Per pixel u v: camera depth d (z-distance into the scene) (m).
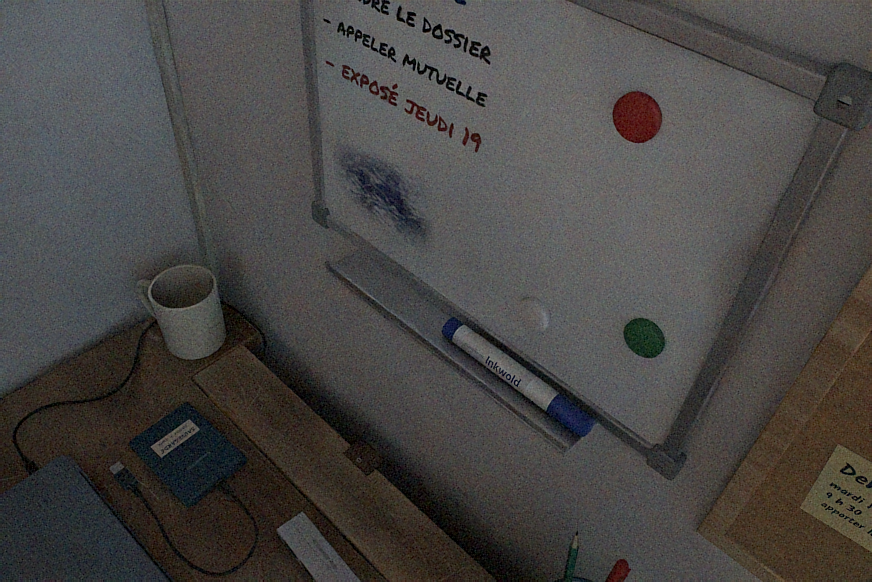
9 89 0.659
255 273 0.873
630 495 0.551
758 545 0.457
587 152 0.405
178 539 0.702
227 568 0.684
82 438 0.779
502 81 0.424
